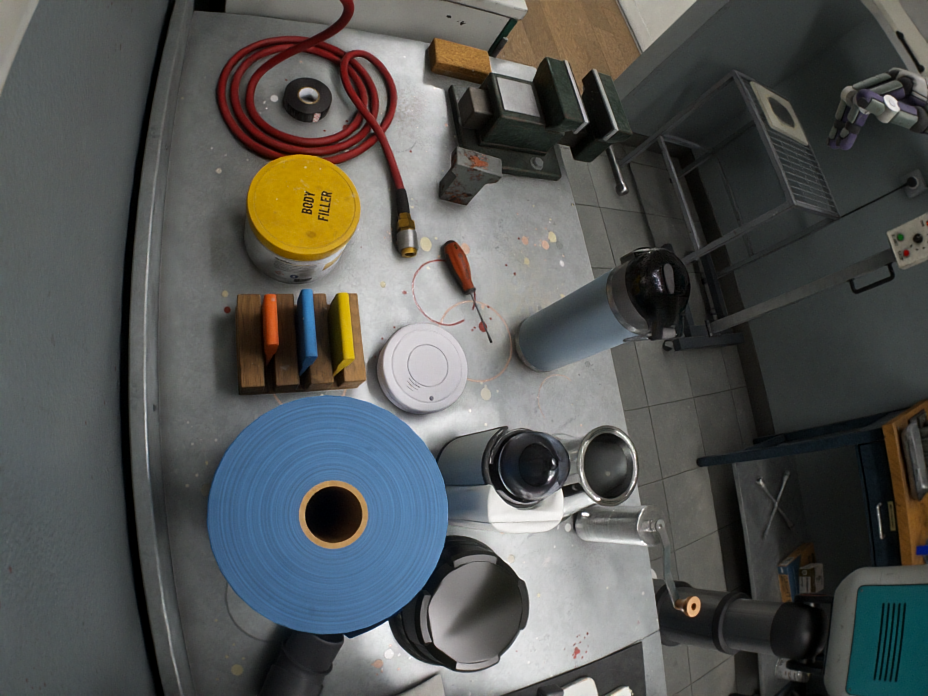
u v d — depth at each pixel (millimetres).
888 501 1220
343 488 340
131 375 401
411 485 353
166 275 519
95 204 329
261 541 298
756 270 2228
